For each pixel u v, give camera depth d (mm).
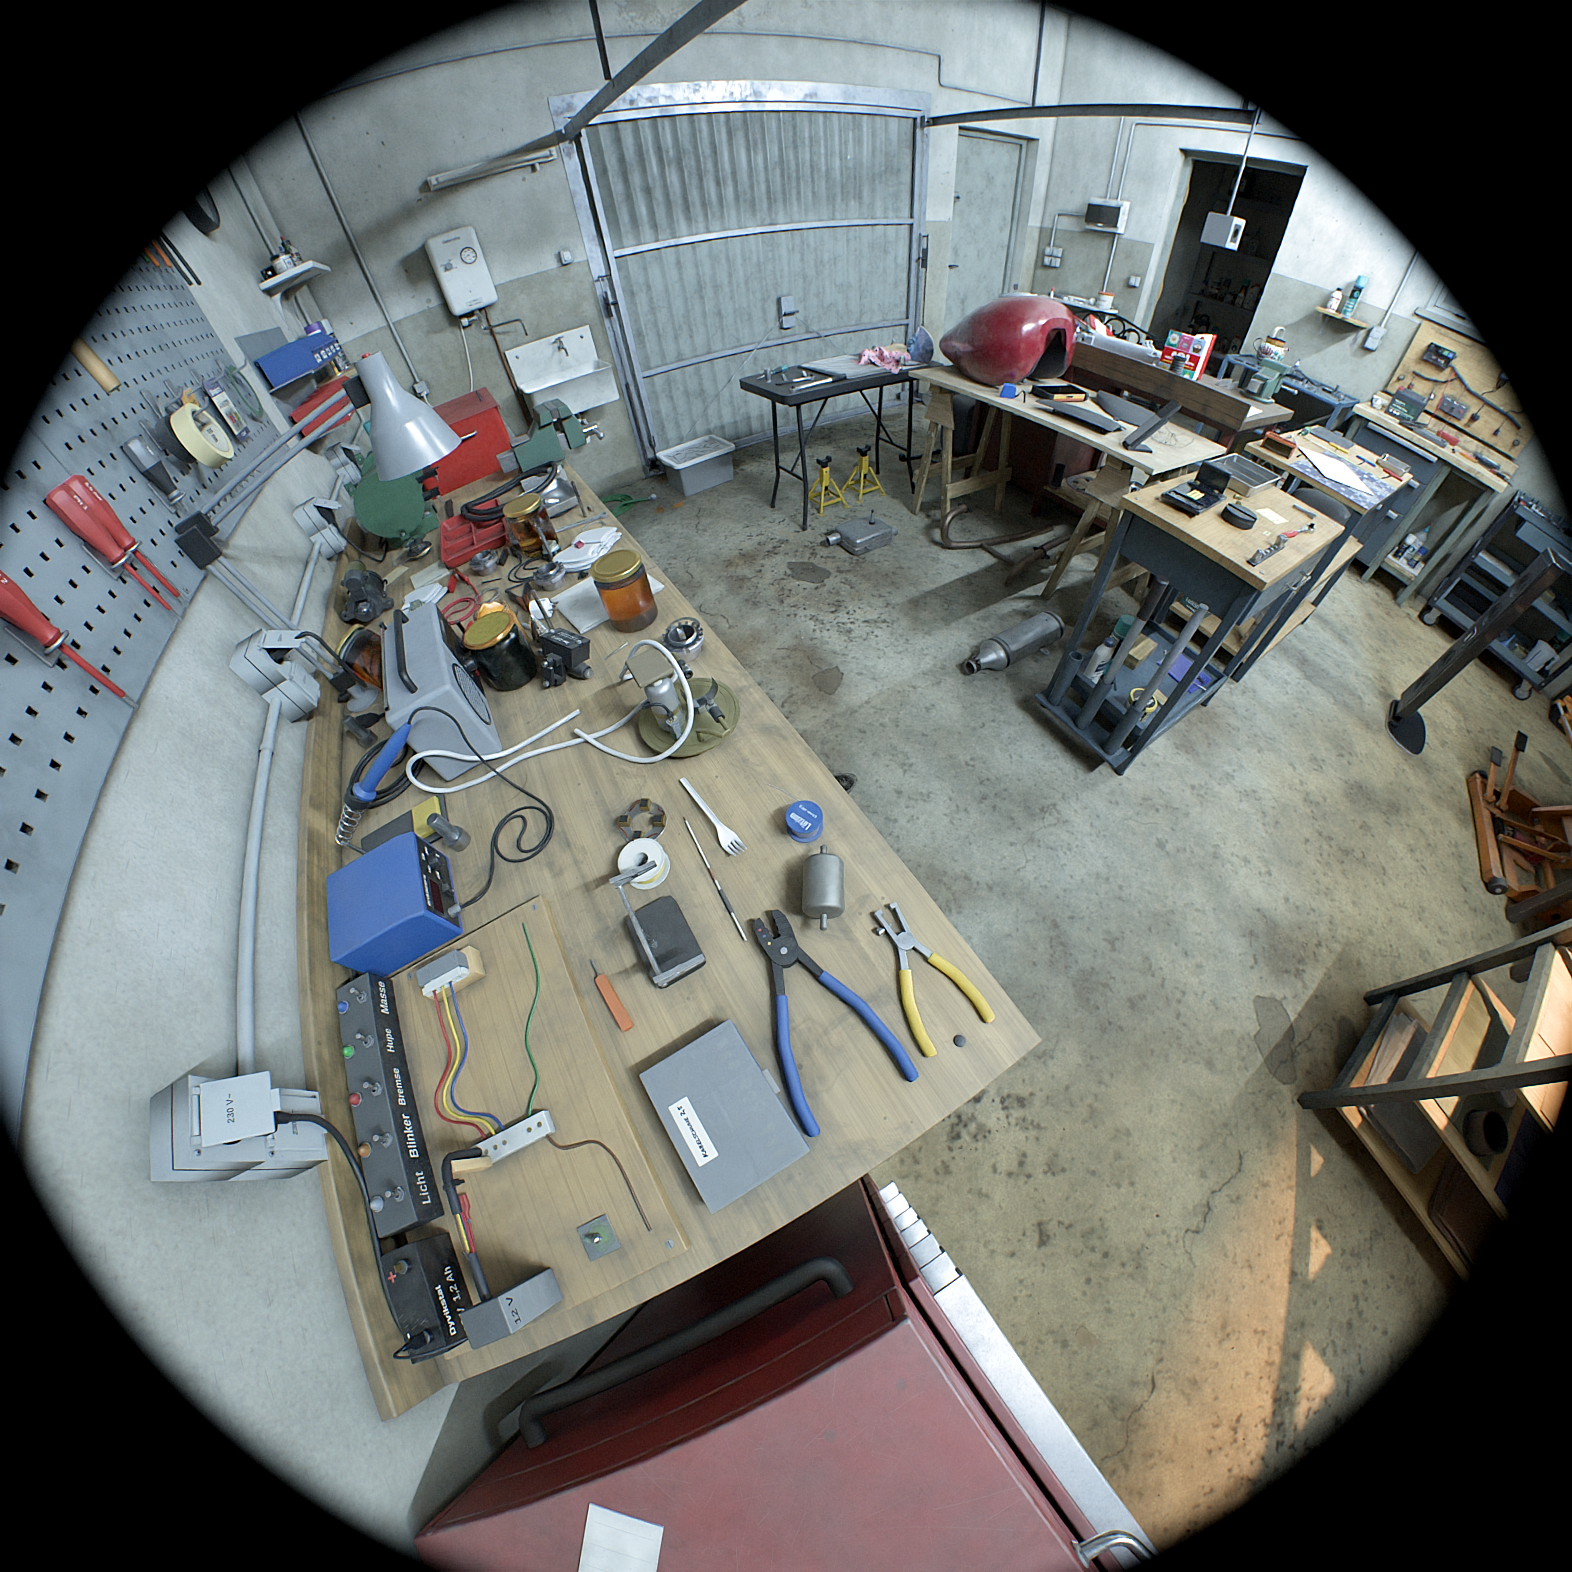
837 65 1654
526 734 721
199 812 416
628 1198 387
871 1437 226
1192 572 1068
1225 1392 680
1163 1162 1001
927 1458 214
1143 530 1129
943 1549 178
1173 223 2202
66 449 297
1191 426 3480
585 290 2166
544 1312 333
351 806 541
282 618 636
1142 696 1314
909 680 1930
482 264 1737
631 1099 449
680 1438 238
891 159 2183
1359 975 1143
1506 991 991
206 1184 248
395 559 1132
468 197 1567
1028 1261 933
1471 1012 739
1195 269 3193
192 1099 245
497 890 584
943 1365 260
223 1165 248
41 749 242
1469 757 1486
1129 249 2486
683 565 2512
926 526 2552
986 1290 912
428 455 575
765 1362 303
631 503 2972
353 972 527
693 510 2853
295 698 636
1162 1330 793
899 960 499
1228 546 977
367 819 664
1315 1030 1092
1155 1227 924
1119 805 1558
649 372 2665
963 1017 466
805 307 2785
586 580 927
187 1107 241
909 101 1907
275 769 577
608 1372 330
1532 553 1448
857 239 2533
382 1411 245
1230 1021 1154
